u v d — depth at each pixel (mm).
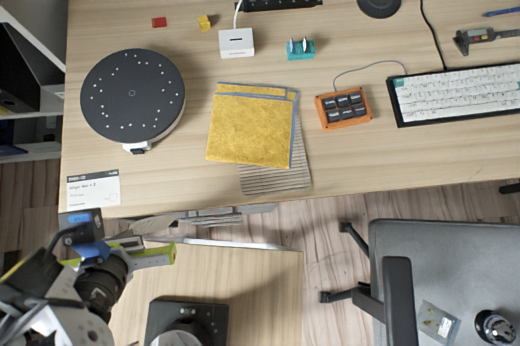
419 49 573
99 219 338
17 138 1112
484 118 540
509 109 532
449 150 525
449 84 530
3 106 802
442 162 519
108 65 518
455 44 575
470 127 535
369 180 511
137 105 501
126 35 576
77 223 323
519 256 751
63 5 656
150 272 489
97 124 492
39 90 859
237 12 590
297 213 1234
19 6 519
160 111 498
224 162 516
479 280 736
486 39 565
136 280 486
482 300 721
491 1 600
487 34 567
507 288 733
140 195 501
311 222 1226
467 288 730
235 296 482
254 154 508
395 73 561
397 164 518
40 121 1227
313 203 1245
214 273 490
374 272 752
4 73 736
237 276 489
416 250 746
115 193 501
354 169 515
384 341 710
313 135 529
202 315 461
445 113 517
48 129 1219
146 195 501
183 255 496
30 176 1263
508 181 1274
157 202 499
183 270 491
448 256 750
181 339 391
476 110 518
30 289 261
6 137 1095
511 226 780
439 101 522
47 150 1175
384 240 762
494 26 586
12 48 775
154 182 507
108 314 307
